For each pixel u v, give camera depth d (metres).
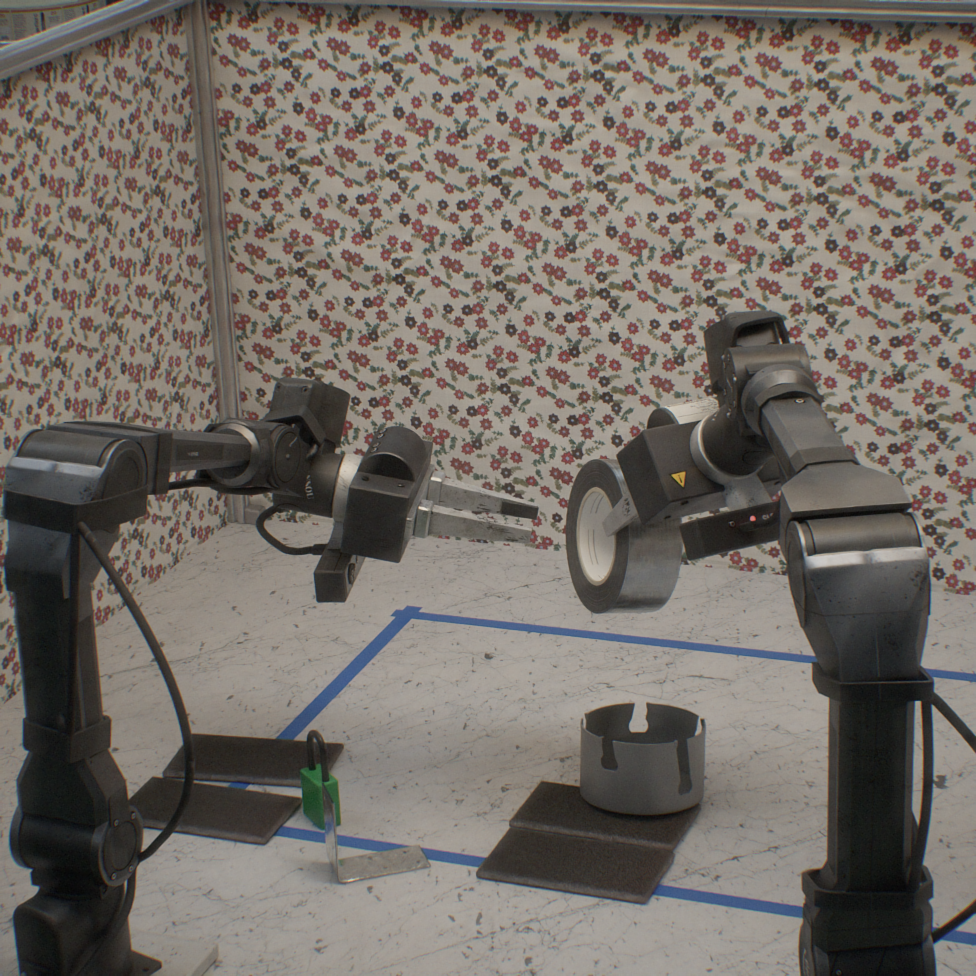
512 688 2.492
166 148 2.703
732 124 2.559
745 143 2.562
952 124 2.480
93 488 1.861
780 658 2.529
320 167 2.741
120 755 2.392
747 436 1.971
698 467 2.026
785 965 2.008
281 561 2.813
